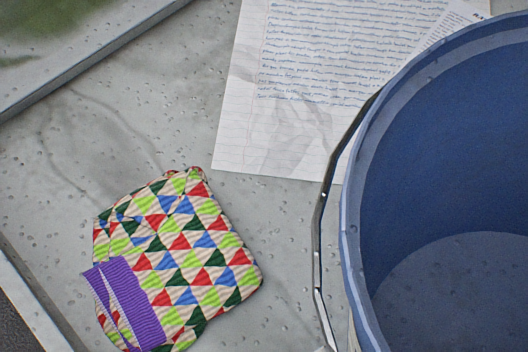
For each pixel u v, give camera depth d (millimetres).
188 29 630
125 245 511
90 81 600
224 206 543
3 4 611
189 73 606
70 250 522
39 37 594
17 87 568
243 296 499
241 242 511
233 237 510
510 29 350
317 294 301
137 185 551
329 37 624
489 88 373
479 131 401
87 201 543
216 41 624
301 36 625
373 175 335
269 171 557
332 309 503
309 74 604
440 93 354
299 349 488
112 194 546
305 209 542
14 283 427
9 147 566
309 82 600
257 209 542
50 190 547
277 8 642
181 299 488
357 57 613
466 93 368
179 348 481
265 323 497
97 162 560
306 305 504
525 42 351
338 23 633
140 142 570
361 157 313
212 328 495
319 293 302
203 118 583
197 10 642
